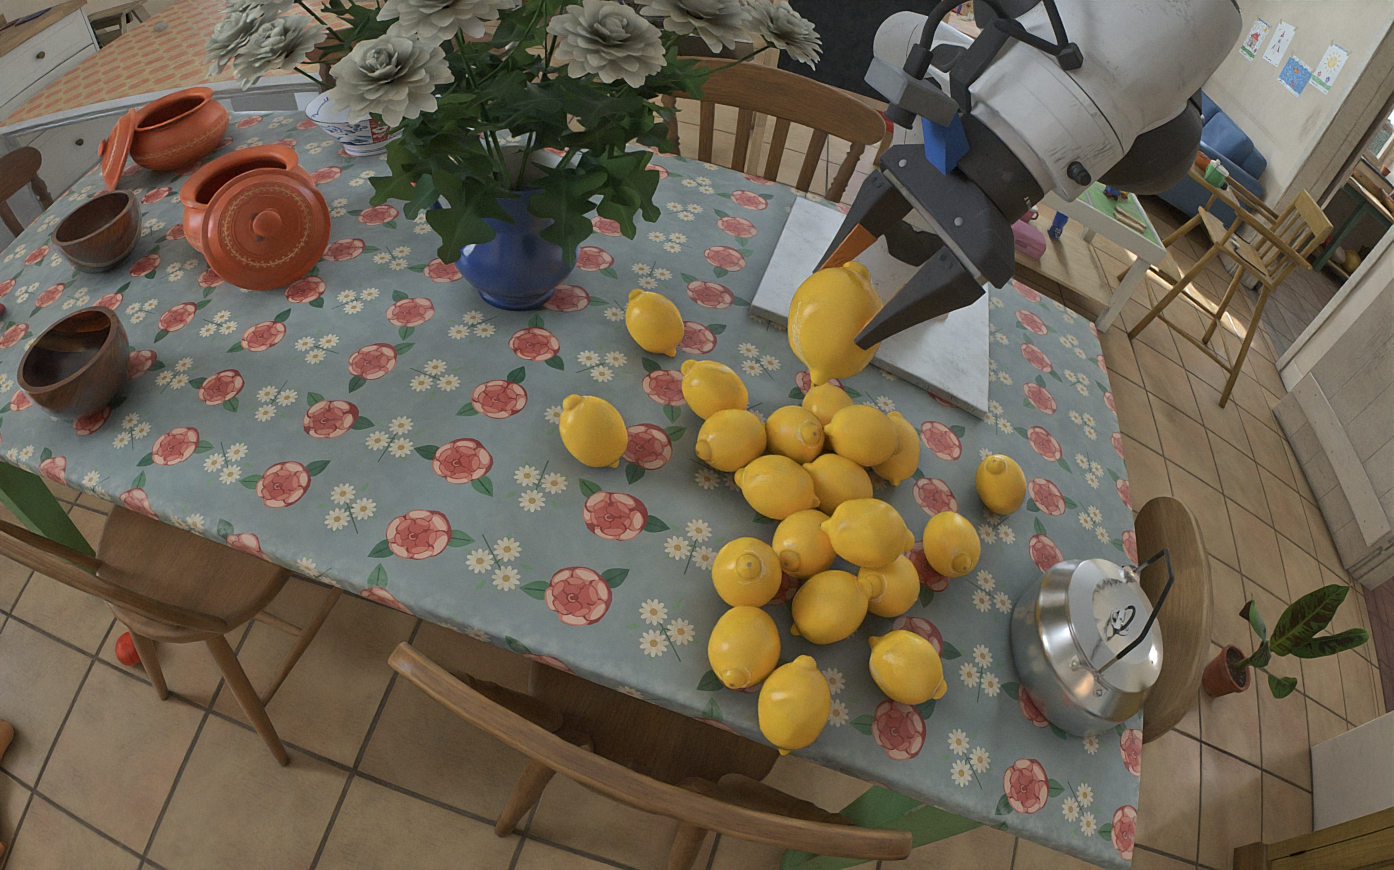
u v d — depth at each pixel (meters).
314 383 0.764
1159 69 0.151
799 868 1.145
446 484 0.697
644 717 0.914
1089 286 1.794
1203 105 1.857
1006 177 0.245
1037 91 0.200
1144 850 1.157
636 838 1.286
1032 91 0.202
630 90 0.523
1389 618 1.295
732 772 0.874
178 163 1.007
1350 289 1.246
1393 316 0.928
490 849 1.292
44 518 1.234
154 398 0.777
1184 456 1.611
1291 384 1.751
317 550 0.675
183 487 0.717
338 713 1.410
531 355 0.764
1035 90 0.200
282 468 0.717
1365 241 2.055
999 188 0.251
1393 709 1.153
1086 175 0.210
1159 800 1.198
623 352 0.761
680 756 0.889
